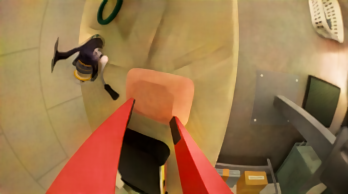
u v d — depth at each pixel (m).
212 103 0.135
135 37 0.141
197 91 0.137
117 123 0.058
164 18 0.121
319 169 0.107
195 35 0.118
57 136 0.205
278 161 0.953
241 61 0.853
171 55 0.134
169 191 0.240
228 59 0.115
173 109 0.121
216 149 0.153
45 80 0.159
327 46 0.357
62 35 0.179
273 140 0.925
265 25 0.668
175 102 0.118
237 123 1.019
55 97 0.206
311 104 0.645
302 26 0.480
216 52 0.117
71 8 0.161
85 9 0.159
